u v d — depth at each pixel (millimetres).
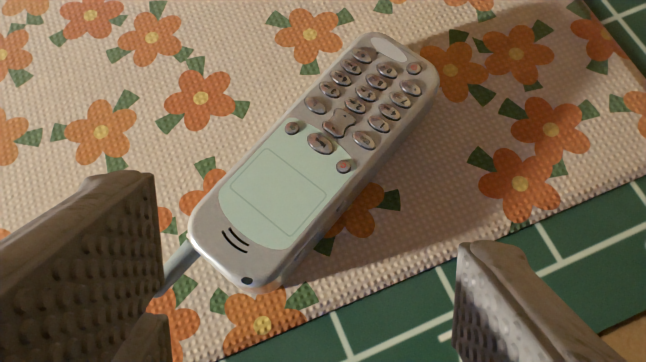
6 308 56
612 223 218
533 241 217
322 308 208
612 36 255
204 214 202
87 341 74
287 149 211
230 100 249
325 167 208
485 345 94
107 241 81
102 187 91
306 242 198
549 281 210
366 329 206
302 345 204
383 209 224
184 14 271
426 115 241
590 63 248
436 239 217
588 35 255
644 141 231
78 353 71
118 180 94
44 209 230
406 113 216
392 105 217
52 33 269
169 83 254
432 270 214
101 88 255
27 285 60
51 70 260
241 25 266
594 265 212
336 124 214
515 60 251
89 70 259
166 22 269
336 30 262
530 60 250
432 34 259
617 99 240
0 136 246
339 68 226
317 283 212
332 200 202
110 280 83
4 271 59
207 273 216
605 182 224
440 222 220
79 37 268
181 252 203
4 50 266
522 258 101
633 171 226
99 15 273
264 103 247
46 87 256
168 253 220
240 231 198
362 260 215
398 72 224
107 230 82
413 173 230
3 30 272
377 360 201
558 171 227
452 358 200
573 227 218
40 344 63
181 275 204
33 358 60
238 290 213
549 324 77
